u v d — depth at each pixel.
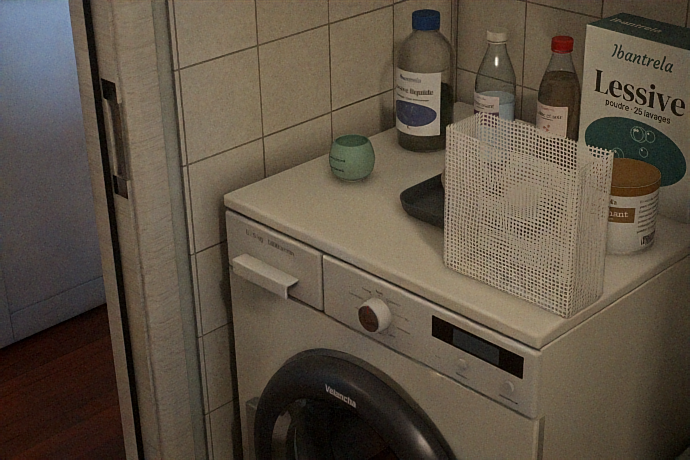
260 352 1.892
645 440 1.738
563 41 1.775
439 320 1.550
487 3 2.068
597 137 1.765
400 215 1.739
